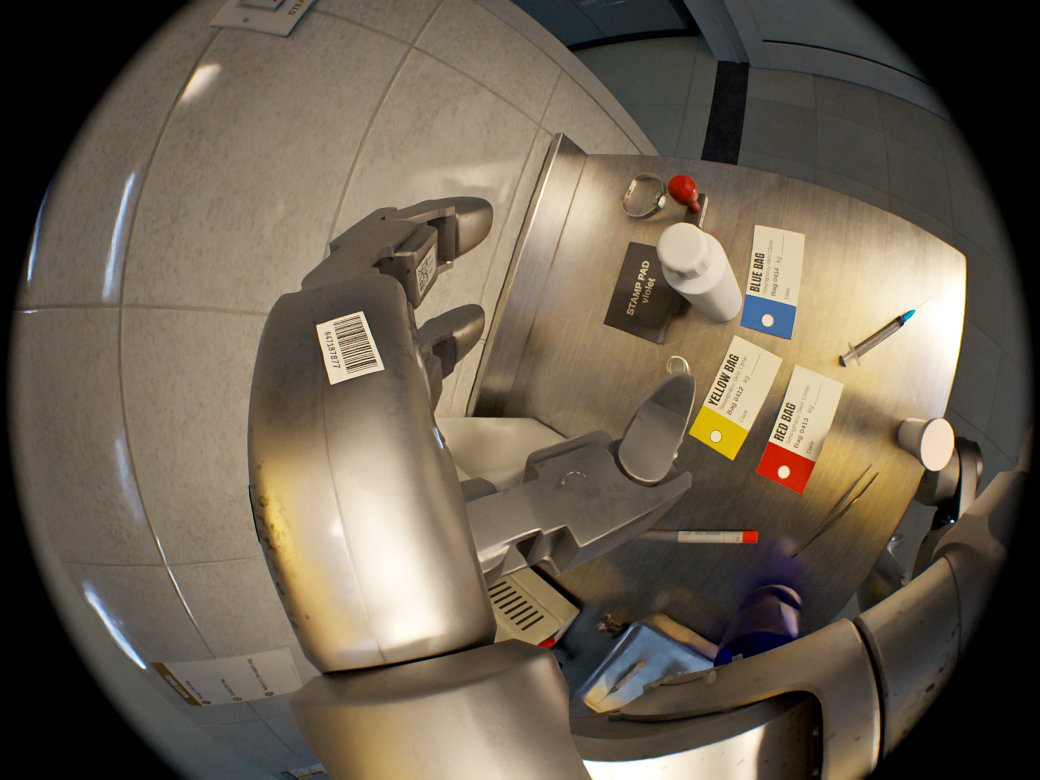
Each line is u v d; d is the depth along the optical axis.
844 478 0.217
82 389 0.118
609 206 0.389
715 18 0.572
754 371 0.284
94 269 0.103
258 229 0.216
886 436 0.188
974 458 0.133
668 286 0.329
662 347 0.352
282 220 0.228
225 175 0.171
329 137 0.219
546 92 0.338
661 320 0.336
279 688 0.392
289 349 0.053
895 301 0.177
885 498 0.182
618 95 1.189
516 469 0.308
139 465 0.184
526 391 0.479
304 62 0.159
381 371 0.055
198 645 0.254
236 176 0.179
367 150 0.250
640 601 0.354
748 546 0.279
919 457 0.127
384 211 0.106
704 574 0.307
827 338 0.233
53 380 0.083
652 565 0.349
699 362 0.324
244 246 0.213
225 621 0.291
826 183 0.683
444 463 0.059
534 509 0.070
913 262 0.153
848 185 0.624
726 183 0.288
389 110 0.241
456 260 0.375
